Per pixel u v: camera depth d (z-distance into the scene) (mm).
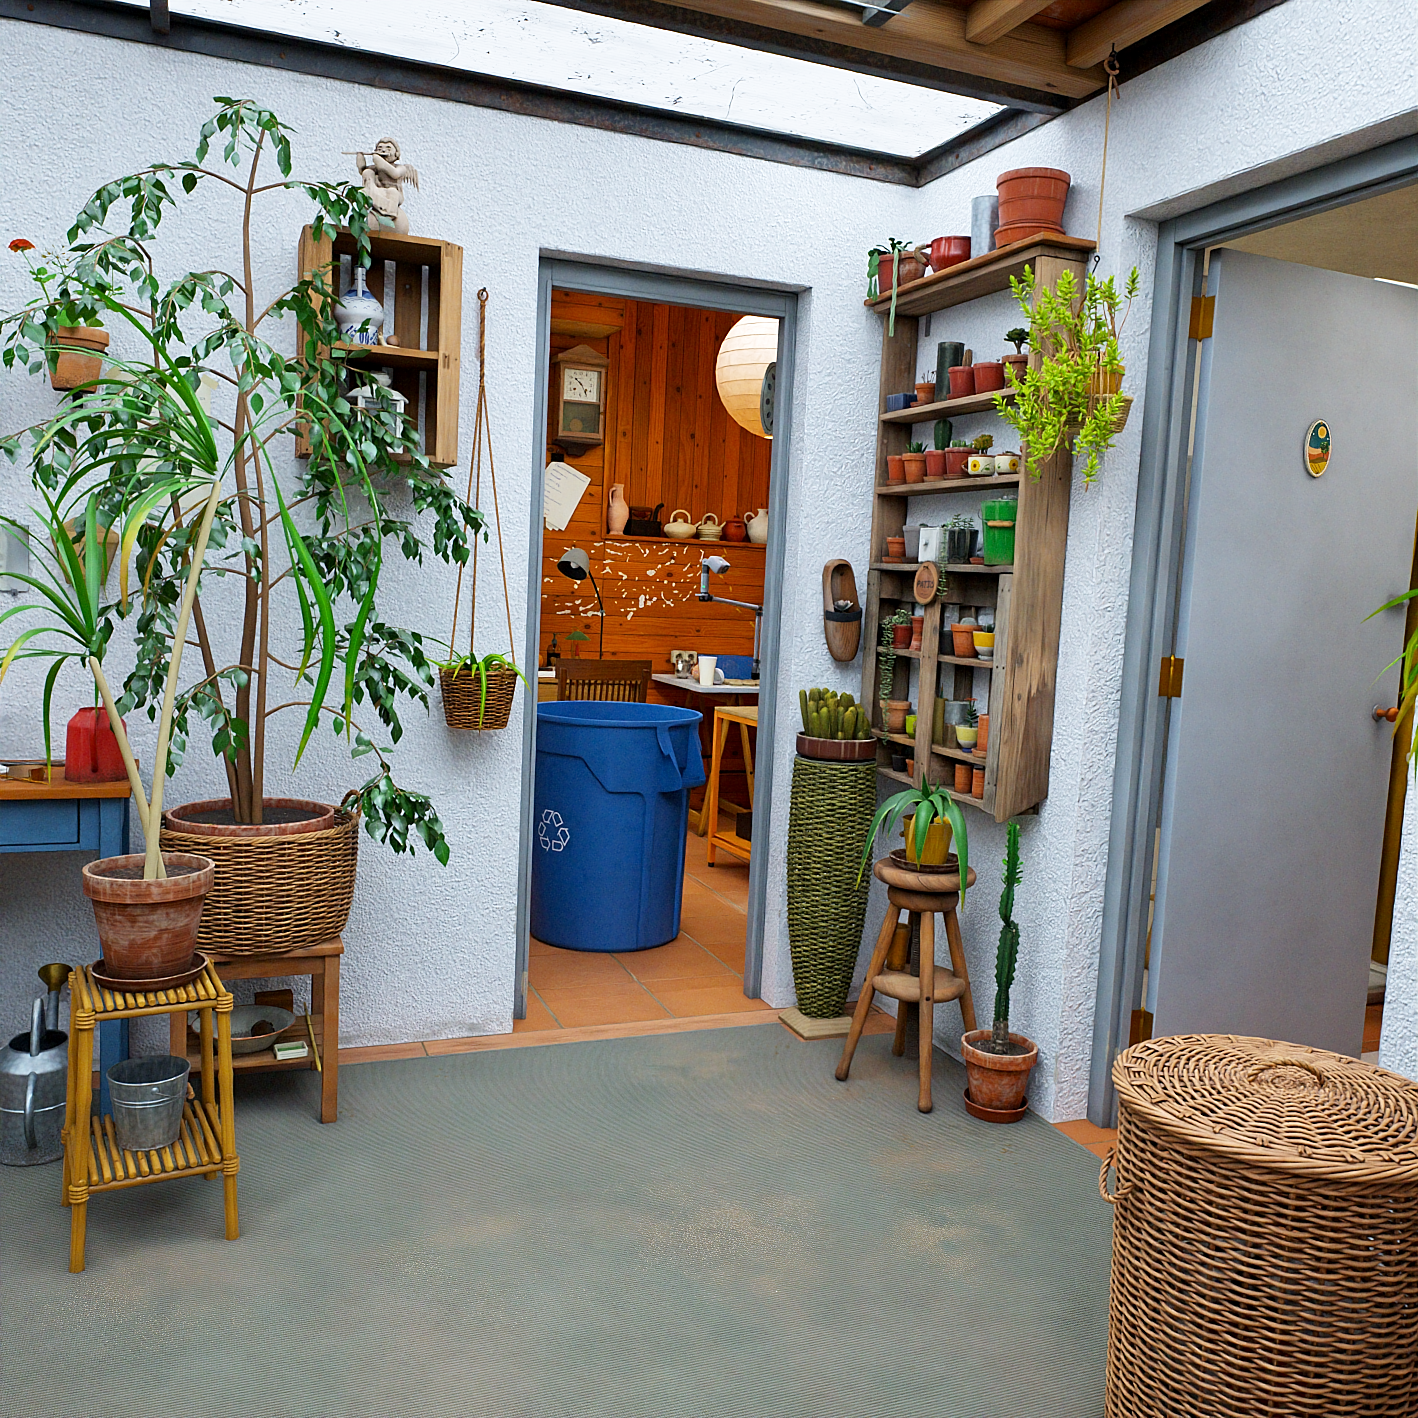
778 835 3715
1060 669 3000
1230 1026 3085
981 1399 1970
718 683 6181
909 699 3639
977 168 3336
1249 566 2940
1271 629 2993
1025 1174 2740
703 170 3367
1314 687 3076
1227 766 2982
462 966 3365
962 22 2688
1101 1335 2157
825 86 3071
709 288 3512
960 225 3410
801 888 3480
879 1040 3503
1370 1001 4044
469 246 3163
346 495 3120
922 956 3081
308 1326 2073
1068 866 2966
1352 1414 1578
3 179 2776
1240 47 2490
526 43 2905
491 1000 3404
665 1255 2343
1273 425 2922
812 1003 3528
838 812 3424
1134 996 2996
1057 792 3006
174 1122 2332
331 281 2837
